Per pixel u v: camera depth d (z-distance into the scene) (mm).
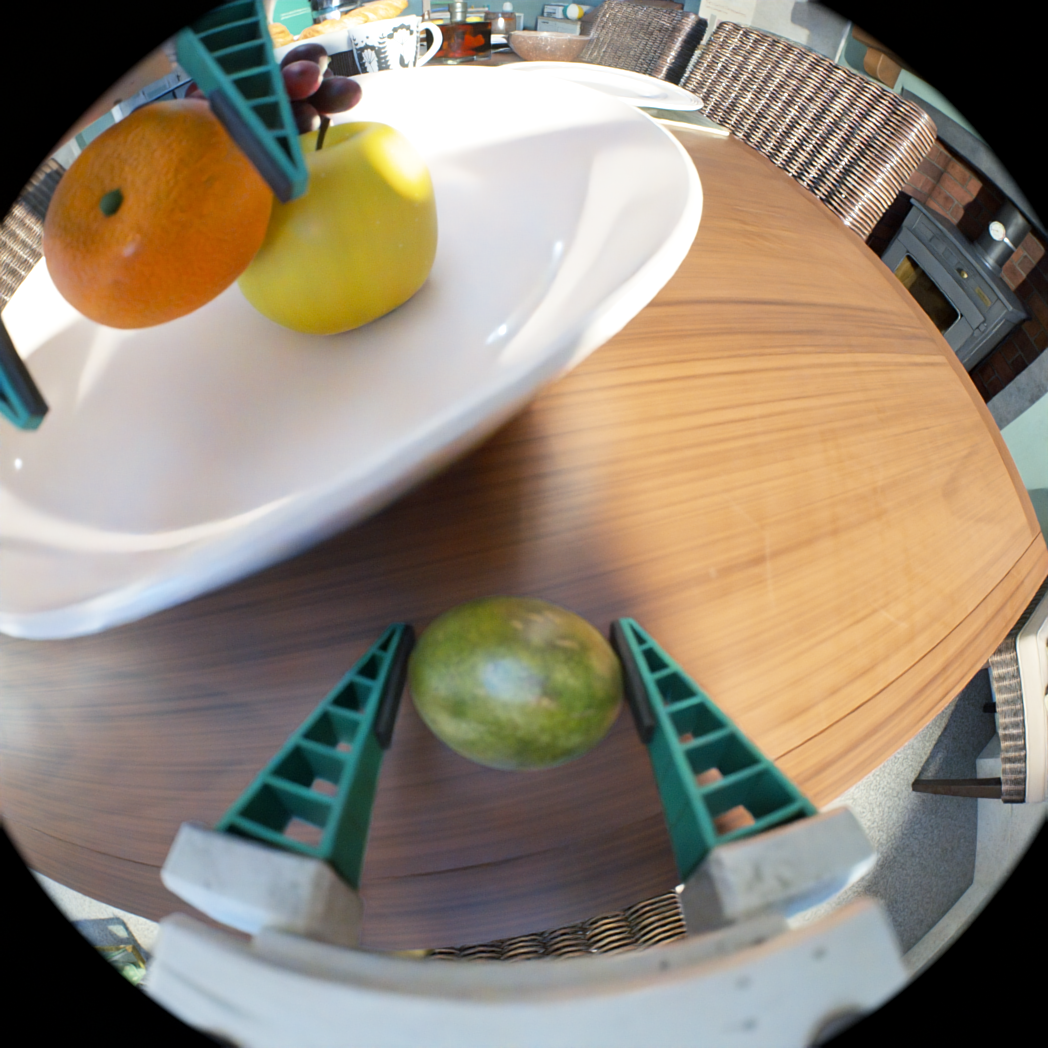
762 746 98
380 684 76
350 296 111
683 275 166
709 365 145
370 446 109
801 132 292
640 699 74
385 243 102
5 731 74
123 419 118
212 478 107
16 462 88
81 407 118
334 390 121
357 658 105
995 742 674
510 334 124
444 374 120
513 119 160
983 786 442
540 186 159
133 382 126
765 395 142
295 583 111
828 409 143
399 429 110
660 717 67
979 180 486
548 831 90
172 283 59
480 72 147
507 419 69
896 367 159
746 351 150
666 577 116
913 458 138
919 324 182
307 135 90
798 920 584
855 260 199
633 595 114
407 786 93
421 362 124
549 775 96
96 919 406
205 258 61
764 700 103
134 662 98
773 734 100
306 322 116
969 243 641
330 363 127
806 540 121
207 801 85
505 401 54
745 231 191
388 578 113
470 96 159
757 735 100
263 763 92
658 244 77
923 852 603
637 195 114
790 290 171
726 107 367
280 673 102
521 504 122
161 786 84
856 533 123
